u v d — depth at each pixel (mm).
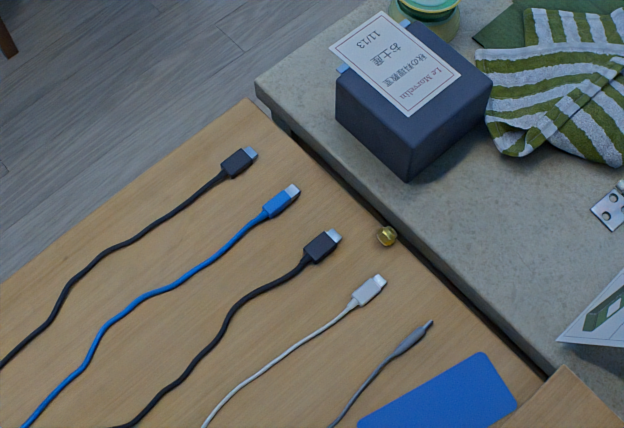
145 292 810
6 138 1789
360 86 802
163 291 807
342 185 928
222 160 876
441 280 876
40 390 764
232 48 1886
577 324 736
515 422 610
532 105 861
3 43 1840
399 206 828
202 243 833
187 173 869
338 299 806
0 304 804
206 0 1955
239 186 862
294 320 796
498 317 785
